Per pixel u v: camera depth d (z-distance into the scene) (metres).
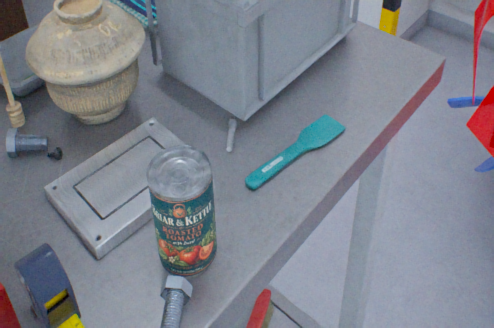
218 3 0.644
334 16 0.825
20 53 0.855
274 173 0.649
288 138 0.702
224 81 0.720
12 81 0.803
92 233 0.573
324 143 0.685
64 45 0.646
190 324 0.512
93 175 0.636
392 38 0.873
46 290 0.480
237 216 0.608
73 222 0.585
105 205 0.601
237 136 0.707
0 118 0.744
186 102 0.762
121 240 0.583
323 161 0.669
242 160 0.674
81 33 0.651
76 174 0.637
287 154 0.669
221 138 0.705
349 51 0.848
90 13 0.656
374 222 0.989
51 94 0.695
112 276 0.553
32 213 0.618
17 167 0.673
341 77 0.798
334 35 0.848
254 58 0.691
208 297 0.533
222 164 0.669
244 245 0.578
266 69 0.724
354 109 0.742
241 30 0.635
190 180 0.503
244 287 0.544
